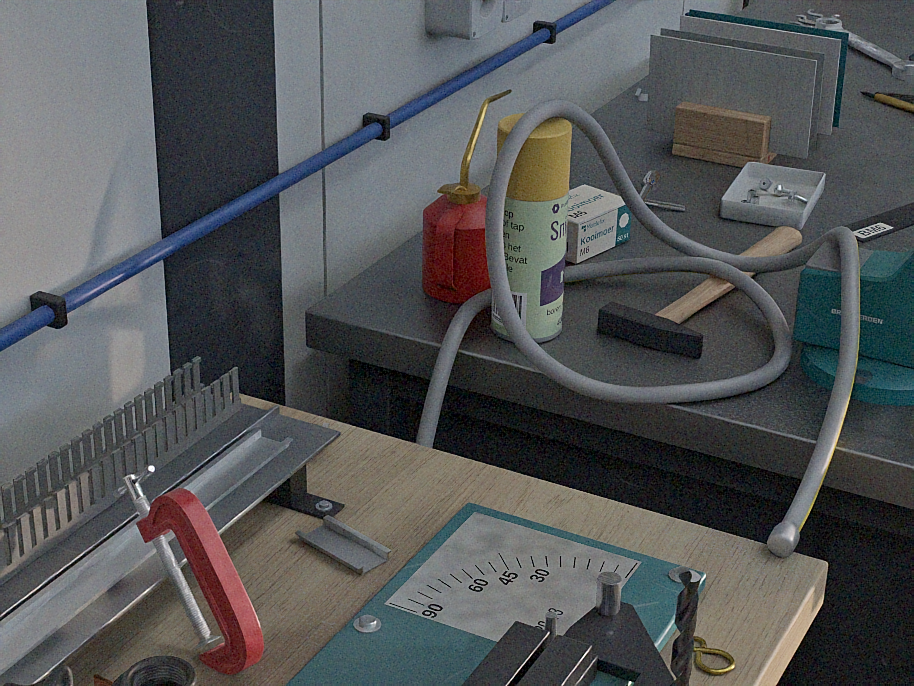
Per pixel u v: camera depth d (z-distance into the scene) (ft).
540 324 4.963
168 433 4.168
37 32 4.017
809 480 4.351
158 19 4.404
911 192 6.180
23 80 4.012
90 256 4.396
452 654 3.714
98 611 3.633
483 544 4.110
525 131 4.653
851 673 5.046
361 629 3.783
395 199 5.863
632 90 7.203
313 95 5.213
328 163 5.240
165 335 4.788
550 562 4.046
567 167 4.799
